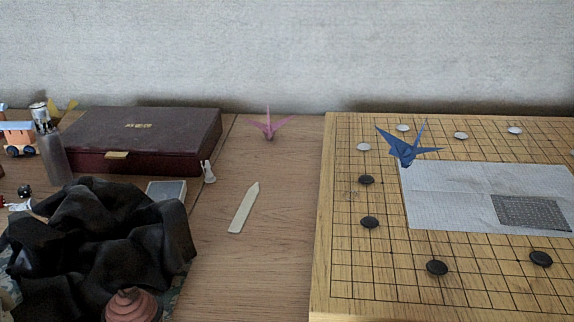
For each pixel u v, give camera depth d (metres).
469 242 0.528
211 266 0.600
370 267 0.499
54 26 0.983
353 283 0.480
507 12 0.853
